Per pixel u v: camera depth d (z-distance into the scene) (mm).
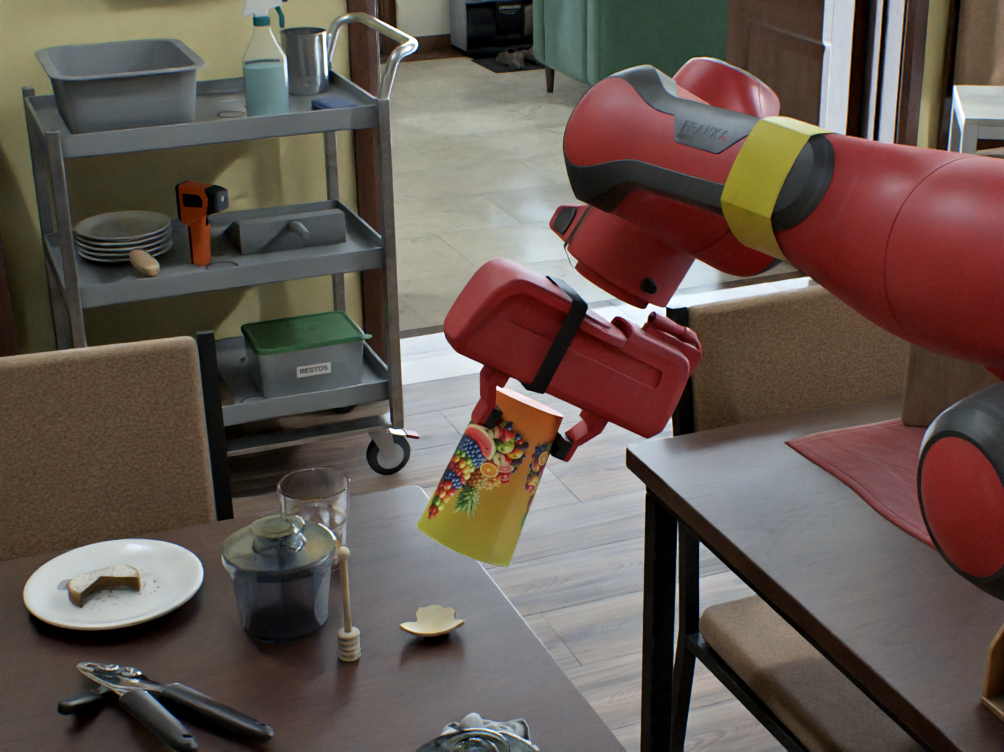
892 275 833
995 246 770
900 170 853
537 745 1285
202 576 1517
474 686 1366
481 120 6622
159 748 1290
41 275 3515
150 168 3521
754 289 4579
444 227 5199
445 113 6754
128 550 1576
